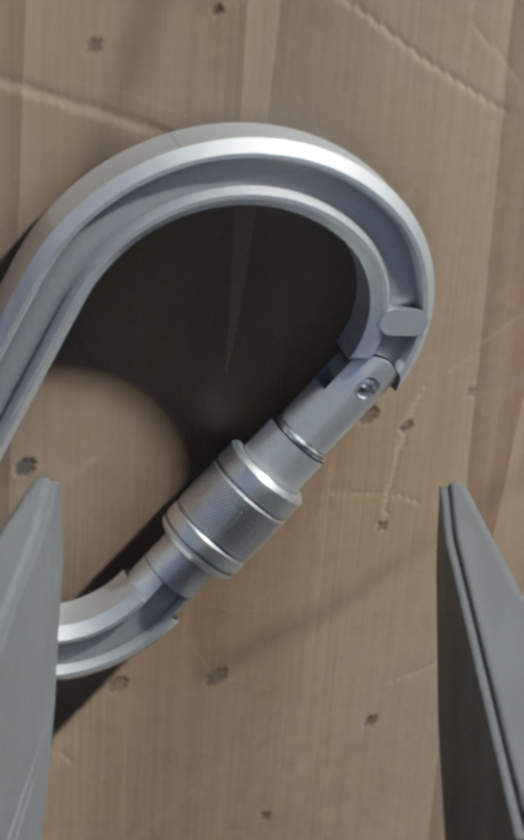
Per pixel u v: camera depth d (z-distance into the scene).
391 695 0.324
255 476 0.283
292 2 0.262
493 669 0.215
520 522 0.314
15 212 0.265
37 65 0.257
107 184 0.260
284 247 0.279
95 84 0.260
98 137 0.264
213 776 0.321
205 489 0.285
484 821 0.212
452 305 0.292
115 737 0.312
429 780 0.335
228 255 0.277
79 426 0.284
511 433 0.306
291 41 0.265
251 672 0.313
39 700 0.242
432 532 0.310
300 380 0.290
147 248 0.273
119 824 0.321
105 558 0.296
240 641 0.310
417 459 0.303
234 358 0.286
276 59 0.266
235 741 0.319
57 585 0.254
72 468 0.287
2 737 0.222
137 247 0.273
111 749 0.313
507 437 0.306
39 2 0.253
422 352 0.294
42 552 0.241
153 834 0.324
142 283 0.276
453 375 0.298
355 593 0.312
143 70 0.261
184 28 0.260
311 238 0.280
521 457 0.308
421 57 0.271
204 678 0.311
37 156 0.262
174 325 0.280
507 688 0.212
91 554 0.295
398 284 0.278
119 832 0.321
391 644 0.319
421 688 0.325
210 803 0.324
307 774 0.327
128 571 0.294
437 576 0.255
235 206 0.274
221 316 0.282
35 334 0.266
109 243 0.263
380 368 0.281
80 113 0.261
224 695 0.314
